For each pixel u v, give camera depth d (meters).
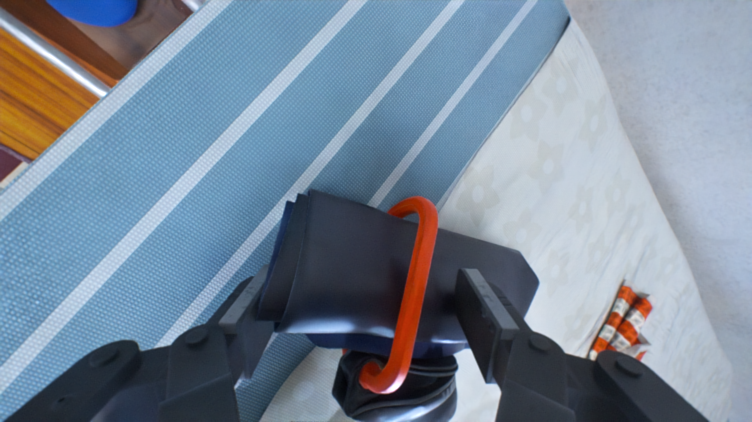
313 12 0.118
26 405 0.053
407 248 0.120
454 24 0.147
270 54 0.114
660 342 0.303
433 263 0.122
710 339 0.360
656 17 0.204
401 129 0.143
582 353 0.239
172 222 0.107
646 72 0.236
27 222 0.091
